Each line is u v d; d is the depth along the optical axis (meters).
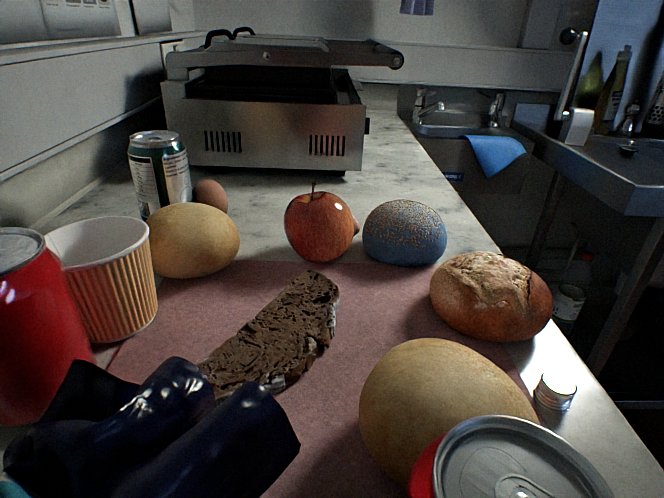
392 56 0.643
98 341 0.326
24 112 0.423
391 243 0.438
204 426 0.175
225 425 0.177
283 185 0.667
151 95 0.743
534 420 0.227
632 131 1.158
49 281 0.238
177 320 0.359
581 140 1.023
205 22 1.116
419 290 0.418
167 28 0.917
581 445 0.272
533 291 0.342
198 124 0.639
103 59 0.574
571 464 0.129
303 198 0.447
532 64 1.149
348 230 0.432
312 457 0.253
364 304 0.393
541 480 0.124
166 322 0.356
